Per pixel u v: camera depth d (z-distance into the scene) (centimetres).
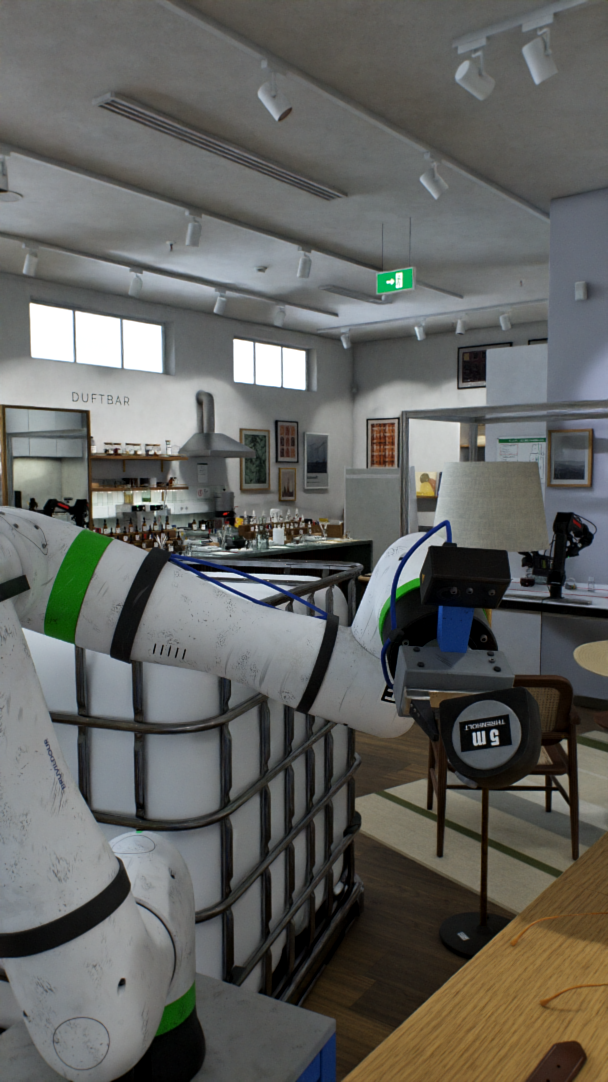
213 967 193.6
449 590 71.0
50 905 72.9
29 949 72.6
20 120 417.8
